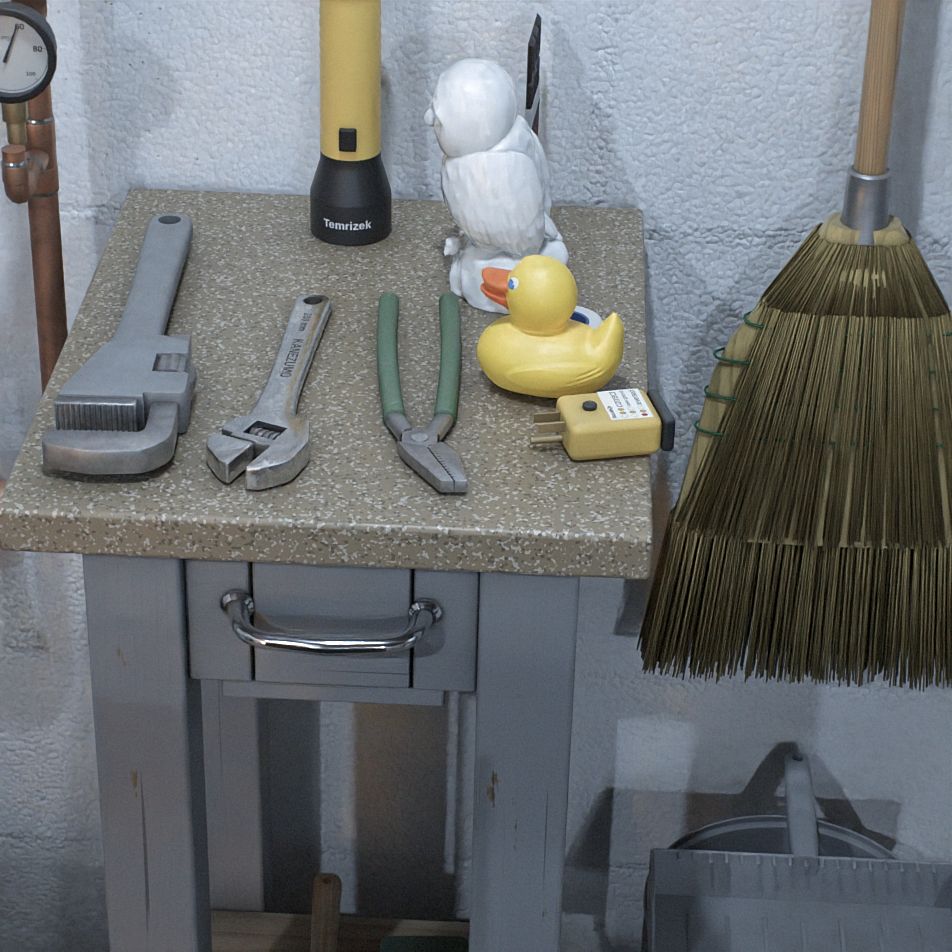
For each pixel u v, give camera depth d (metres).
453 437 1.482
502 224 1.593
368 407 1.512
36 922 2.185
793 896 1.936
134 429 1.460
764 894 1.936
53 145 1.684
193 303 1.630
